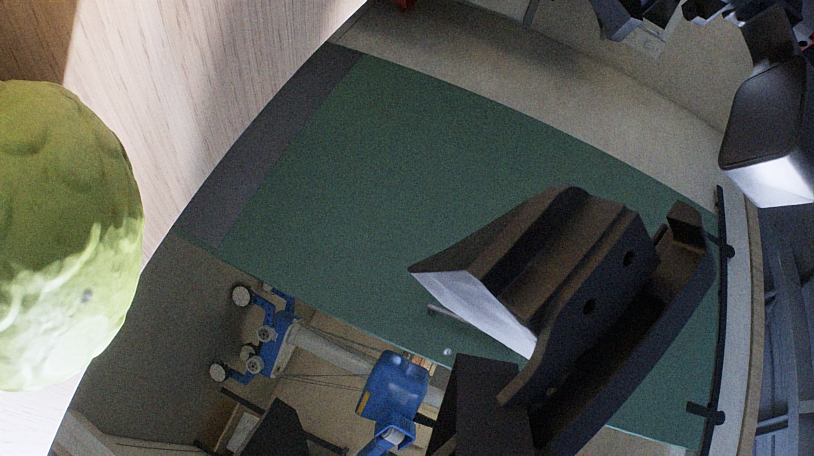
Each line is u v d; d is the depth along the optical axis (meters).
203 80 0.218
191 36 0.189
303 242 1.369
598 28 2.006
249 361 2.185
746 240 1.676
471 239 0.105
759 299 1.489
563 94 1.955
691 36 1.731
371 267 1.353
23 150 0.071
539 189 1.578
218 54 0.220
